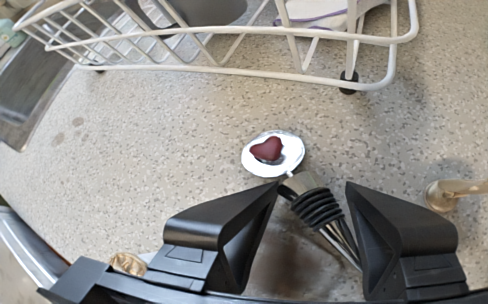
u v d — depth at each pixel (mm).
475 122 136
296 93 178
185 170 176
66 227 185
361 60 176
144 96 216
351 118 161
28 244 179
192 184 170
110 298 62
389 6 194
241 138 174
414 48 170
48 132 243
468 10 172
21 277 135
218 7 167
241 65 201
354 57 152
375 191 107
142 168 186
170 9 108
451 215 121
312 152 159
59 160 218
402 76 163
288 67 189
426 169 136
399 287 54
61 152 221
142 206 173
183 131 189
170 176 177
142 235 164
